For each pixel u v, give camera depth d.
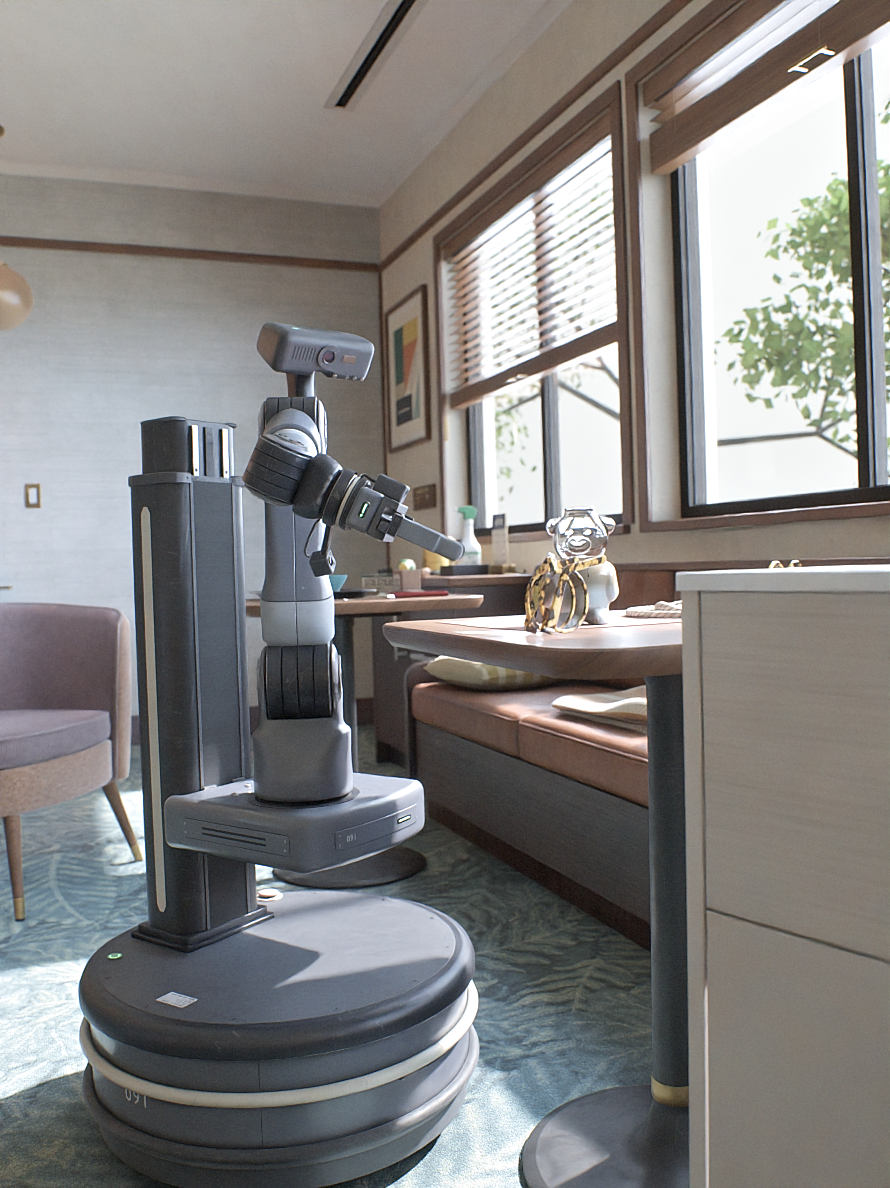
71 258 4.772
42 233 4.722
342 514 1.158
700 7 2.724
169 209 4.937
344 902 1.732
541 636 1.137
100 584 4.842
